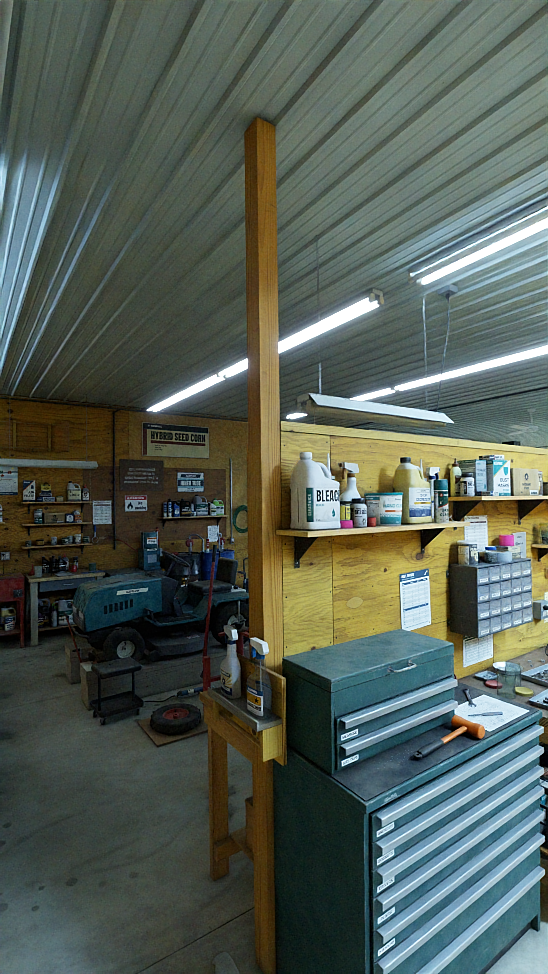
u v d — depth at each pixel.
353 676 1.580
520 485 2.518
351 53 1.587
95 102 1.769
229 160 2.096
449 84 1.711
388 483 2.189
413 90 1.737
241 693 1.870
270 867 1.771
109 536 7.223
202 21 1.461
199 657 4.754
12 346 4.524
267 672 1.727
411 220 2.572
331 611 1.973
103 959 1.844
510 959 1.814
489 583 2.349
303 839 1.625
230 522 8.419
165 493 7.750
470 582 2.322
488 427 10.066
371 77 1.681
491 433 11.129
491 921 1.675
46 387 6.143
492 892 1.726
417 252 2.911
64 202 2.367
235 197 2.357
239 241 2.757
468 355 5.023
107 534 7.207
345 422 9.179
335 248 2.852
